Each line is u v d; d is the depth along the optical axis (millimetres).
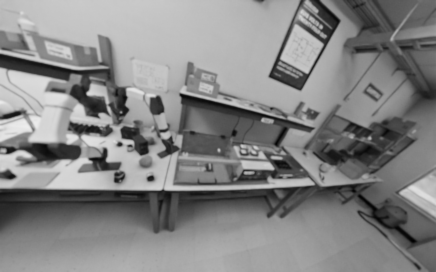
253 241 1311
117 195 1109
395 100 1894
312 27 998
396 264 1503
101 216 1081
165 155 905
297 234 1523
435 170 1827
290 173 1070
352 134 1626
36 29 556
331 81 1375
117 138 906
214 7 799
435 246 1534
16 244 767
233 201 1702
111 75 844
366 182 1607
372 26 1015
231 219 1465
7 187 445
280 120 1076
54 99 356
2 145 541
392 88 1701
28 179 489
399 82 1662
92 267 808
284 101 1389
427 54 1282
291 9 896
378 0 953
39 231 859
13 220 855
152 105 733
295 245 1392
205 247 1140
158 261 953
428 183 1875
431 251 1555
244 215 1561
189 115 1226
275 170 1044
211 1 777
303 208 1949
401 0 878
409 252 1726
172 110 1156
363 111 1849
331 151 2001
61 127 366
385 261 1501
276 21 924
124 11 707
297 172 1101
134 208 1237
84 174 599
